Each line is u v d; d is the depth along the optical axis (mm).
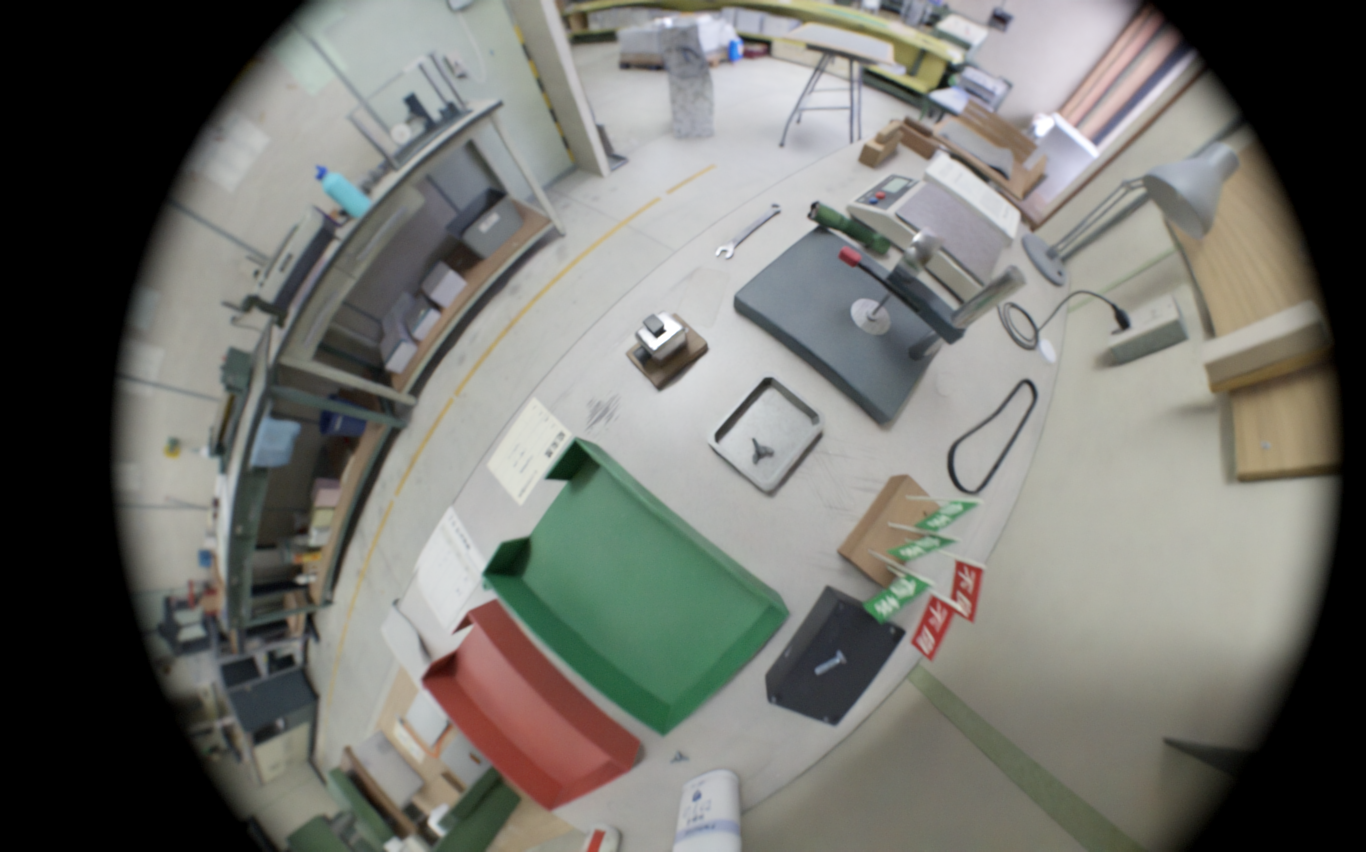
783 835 195
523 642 292
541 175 1299
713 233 398
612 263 1299
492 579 272
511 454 345
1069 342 366
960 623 295
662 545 326
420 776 351
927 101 1063
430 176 766
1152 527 118
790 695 251
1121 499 167
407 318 1036
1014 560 281
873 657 250
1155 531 113
